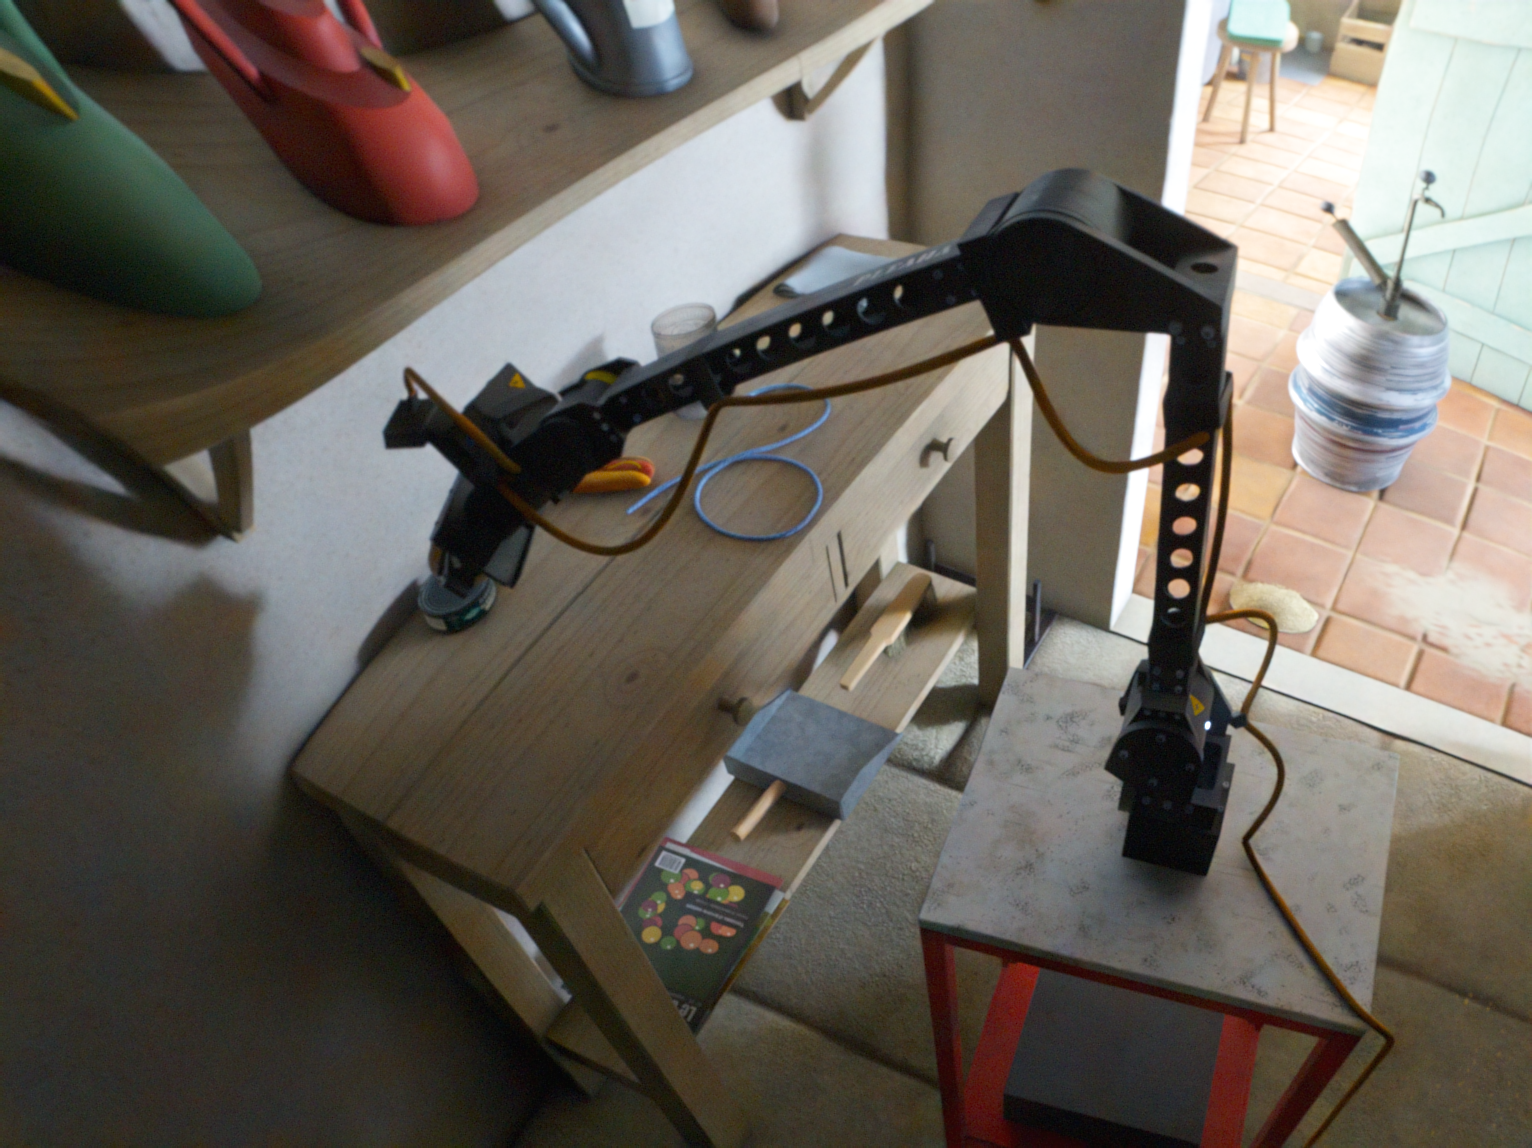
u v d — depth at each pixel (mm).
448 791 961
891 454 1243
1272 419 2677
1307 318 2948
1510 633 2341
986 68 1363
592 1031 1517
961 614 1952
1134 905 974
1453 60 2125
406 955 1294
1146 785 898
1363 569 2415
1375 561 2438
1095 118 1389
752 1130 1706
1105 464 641
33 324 581
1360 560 2429
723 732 1173
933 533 2278
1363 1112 1774
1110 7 1235
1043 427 1944
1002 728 1068
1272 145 3746
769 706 1793
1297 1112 1107
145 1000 872
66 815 770
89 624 741
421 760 978
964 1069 1775
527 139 783
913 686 1862
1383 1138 1753
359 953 1203
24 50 606
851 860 1967
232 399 586
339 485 880
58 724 748
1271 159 3644
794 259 1448
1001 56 1338
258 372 594
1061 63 1319
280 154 687
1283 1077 1796
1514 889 2006
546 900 975
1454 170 2300
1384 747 2170
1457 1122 1771
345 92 667
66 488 717
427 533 1050
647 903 1593
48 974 804
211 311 613
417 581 1070
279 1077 1106
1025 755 1053
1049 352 1808
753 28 917
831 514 1170
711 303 1329
